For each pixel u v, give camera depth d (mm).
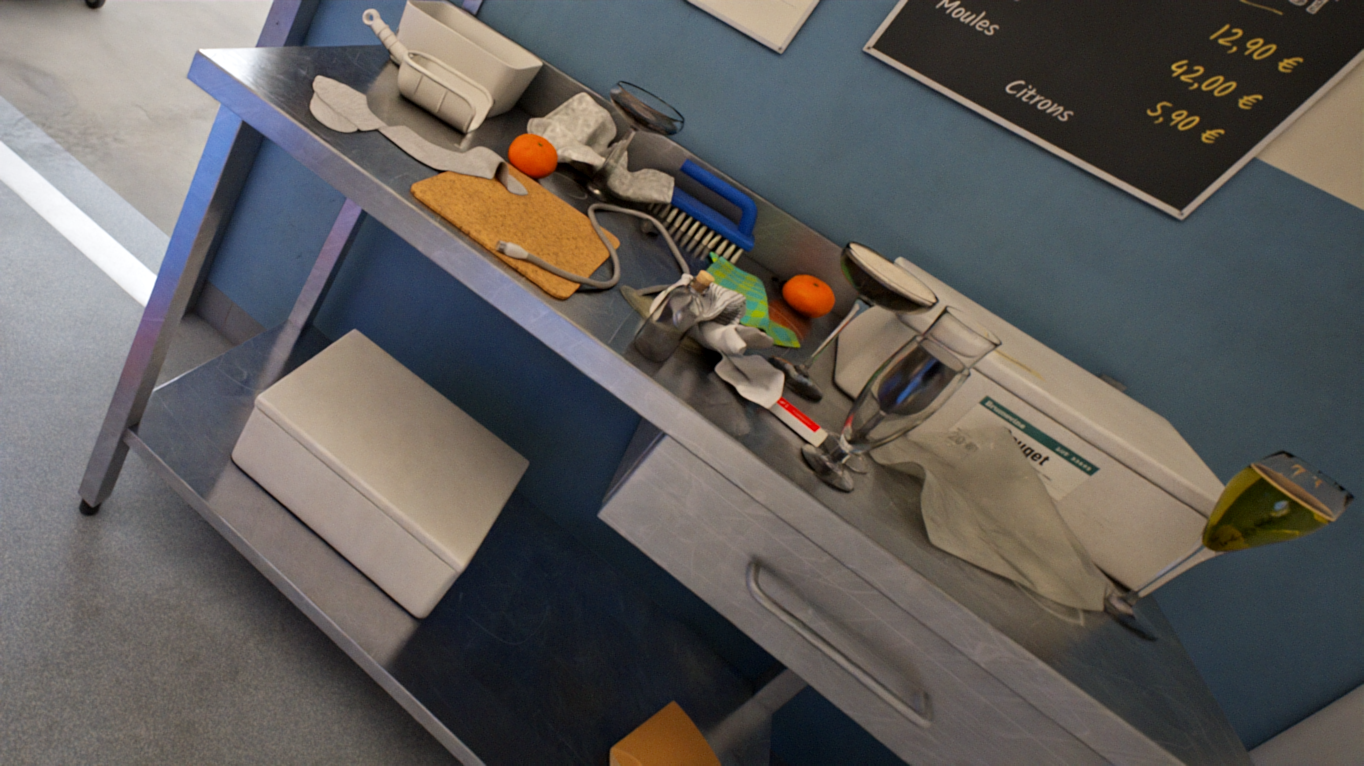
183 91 2814
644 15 1223
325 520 1169
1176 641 766
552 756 1054
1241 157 934
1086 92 985
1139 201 992
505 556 1324
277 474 1190
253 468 1210
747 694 1308
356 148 864
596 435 1426
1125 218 1002
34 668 1068
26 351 1517
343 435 1180
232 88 881
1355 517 966
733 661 1398
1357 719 970
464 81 1119
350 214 1470
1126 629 739
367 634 1083
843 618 703
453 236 792
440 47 1159
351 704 1226
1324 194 915
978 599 661
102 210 2007
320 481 1153
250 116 878
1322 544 986
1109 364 1044
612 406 1398
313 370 1274
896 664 690
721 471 714
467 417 1355
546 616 1254
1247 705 1060
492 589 1251
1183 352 1005
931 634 670
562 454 1468
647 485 765
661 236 1096
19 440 1349
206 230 1025
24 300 1626
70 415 1440
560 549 1398
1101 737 617
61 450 1370
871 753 1317
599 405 1410
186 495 1160
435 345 1547
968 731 675
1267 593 1023
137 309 1760
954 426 862
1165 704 657
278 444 1173
